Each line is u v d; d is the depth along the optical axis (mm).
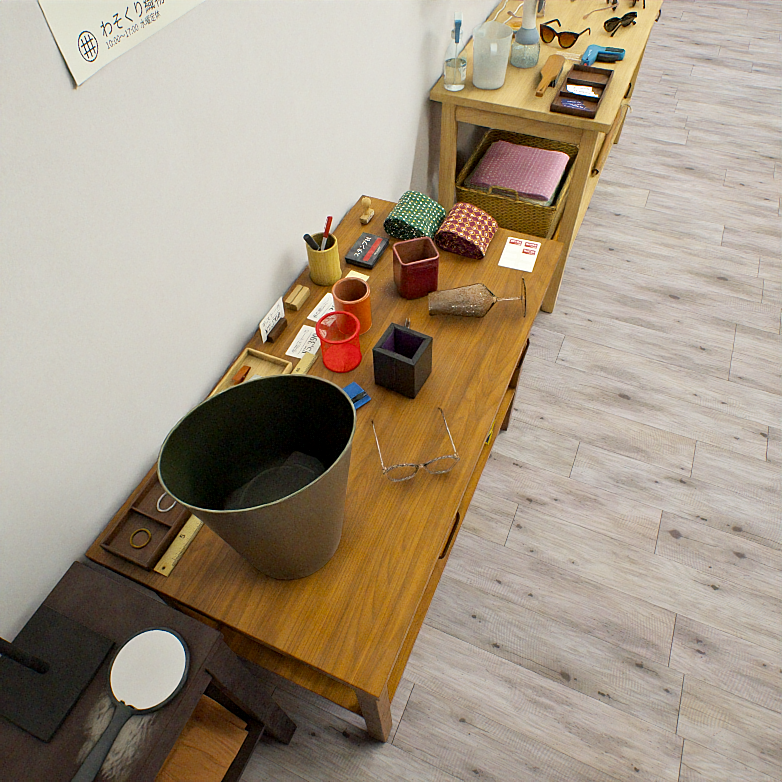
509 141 2466
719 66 3562
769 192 2811
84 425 969
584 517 1852
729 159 2982
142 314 1015
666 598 1696
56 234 812
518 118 1857
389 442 1153
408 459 1129
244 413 912
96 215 864
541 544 1803
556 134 1845
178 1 880
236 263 1225
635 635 1638
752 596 1692
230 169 1114
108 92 819
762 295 2406
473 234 1443
